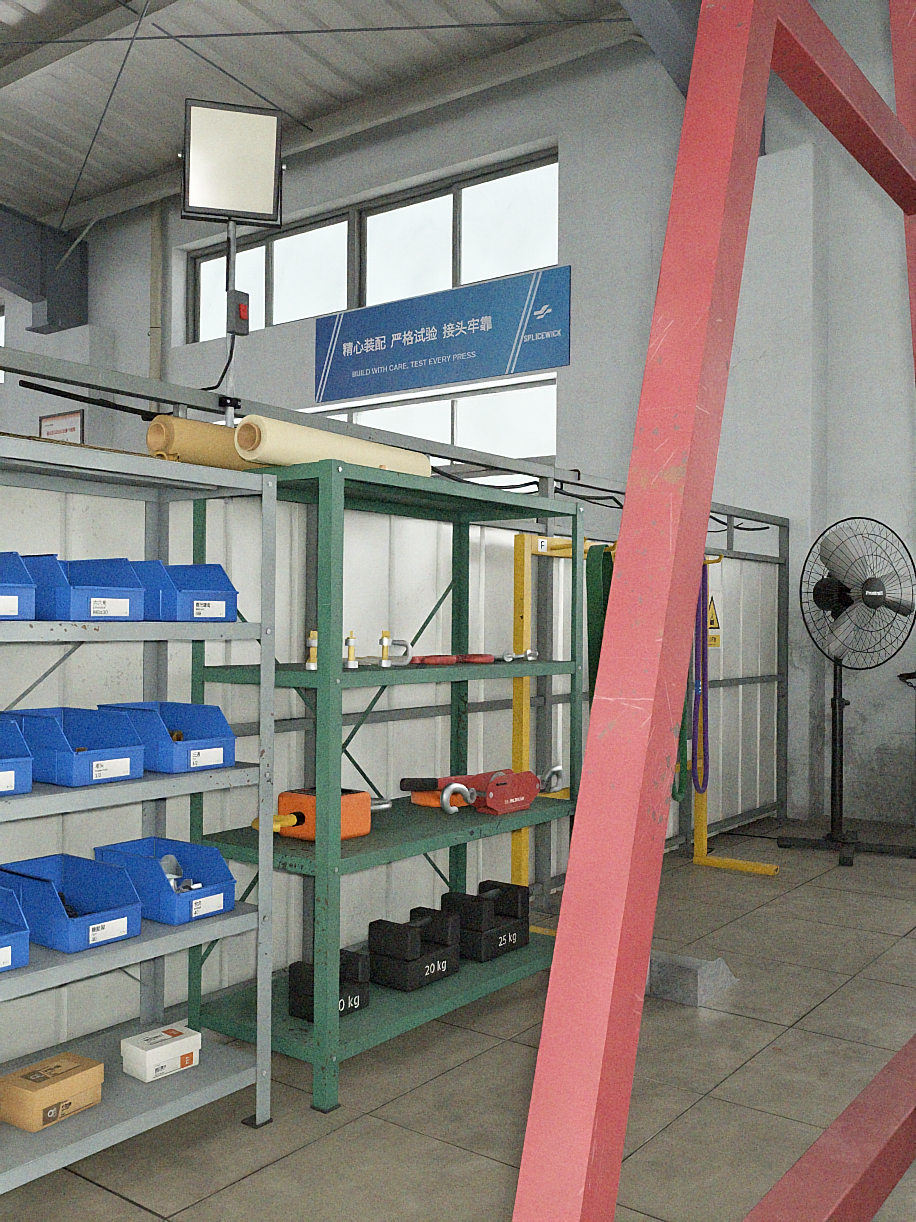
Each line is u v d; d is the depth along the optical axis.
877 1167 1.486
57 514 2.350
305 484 2.637
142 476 2.140
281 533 2.872
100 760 1.925
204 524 2.474
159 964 2.399
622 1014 0.935
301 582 2.931
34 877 1.941
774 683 5.628
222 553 2.714
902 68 1.759
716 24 1.171
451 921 2.729
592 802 0.983
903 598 4.882
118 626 1.911
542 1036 0.944
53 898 1.906
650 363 1.089
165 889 2.073
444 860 3.433
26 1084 1.907
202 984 2.670
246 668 2.414
